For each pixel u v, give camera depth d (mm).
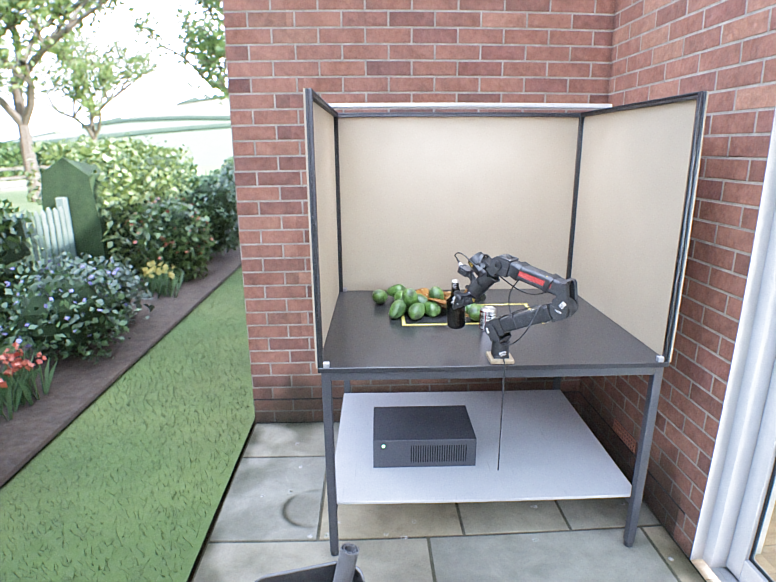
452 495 1949
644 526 2078
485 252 2640
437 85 2479
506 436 2354
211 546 1992
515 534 2050
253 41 2393
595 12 2413
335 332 2062
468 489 1983
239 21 2367
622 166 2068
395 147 2492
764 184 1510
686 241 1627
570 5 2401
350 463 2158
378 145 2488
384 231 2602
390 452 2107
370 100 2486
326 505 2236
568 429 2404
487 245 2631
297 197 2598
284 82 2448
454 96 2496
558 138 2493
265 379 2860
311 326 2786
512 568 1877
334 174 2451
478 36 2425
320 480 2410
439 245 2626
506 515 2162
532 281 1606
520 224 2604
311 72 2441
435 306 2223
